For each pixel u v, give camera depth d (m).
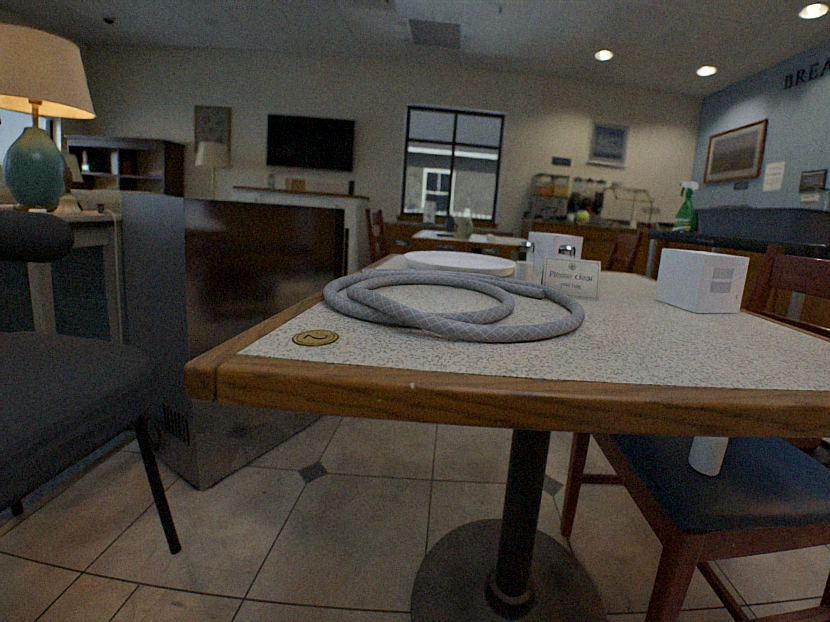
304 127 4.117
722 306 0.564
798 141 3.005
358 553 0.818
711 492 0.501
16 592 0.573
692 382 0.287
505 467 1.181
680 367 0.319
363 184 4.331
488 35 3.367
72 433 0.457
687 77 3.826
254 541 0.811
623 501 1.060
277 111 4.155
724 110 3.962
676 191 4.524
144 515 0.826
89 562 0.677
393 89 4.185
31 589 0.588
